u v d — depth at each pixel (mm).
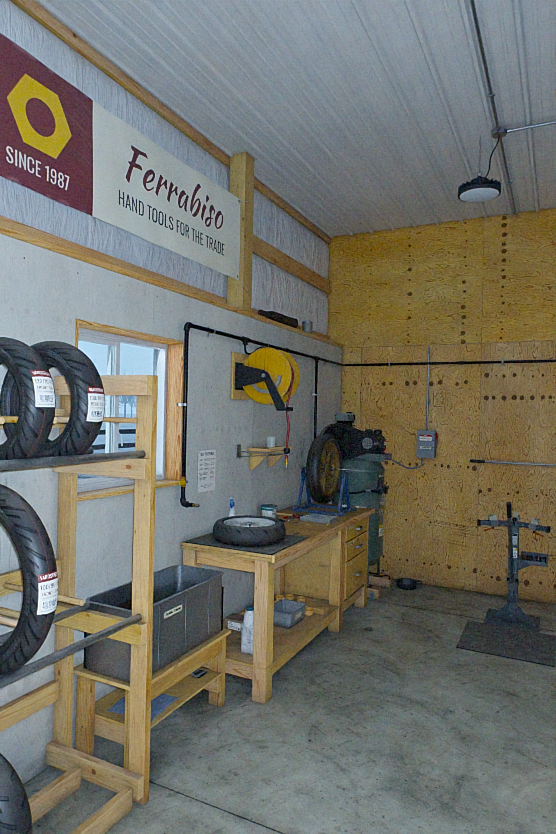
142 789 2424
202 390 3756
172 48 3064
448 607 5062
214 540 3604
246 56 3101
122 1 2721
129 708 2638
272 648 3376
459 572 5586
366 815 2401
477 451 5522
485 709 3298
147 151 3203
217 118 3782
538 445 5280
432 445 5616
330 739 2959
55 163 2625
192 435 3663
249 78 3318
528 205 5193
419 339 5785
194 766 2709
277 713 3205
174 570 3414
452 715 3224
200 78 3333
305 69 3225
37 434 1878
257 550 3364
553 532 5216
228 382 4050
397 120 3758
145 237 3199
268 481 4642
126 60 3177
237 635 3783
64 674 2648
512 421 5383
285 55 3103
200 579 3373
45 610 1783
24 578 1804
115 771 2457
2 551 2420
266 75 3290
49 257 2613
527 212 5343
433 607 5053
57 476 2679
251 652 3478
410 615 4836
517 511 5355
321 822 2354
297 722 3116
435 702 3367
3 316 2403
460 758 2818
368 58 3109
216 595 3223
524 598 5320
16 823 1812
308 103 3576
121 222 3013
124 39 2998
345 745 2908
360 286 6072
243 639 3499
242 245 4252
